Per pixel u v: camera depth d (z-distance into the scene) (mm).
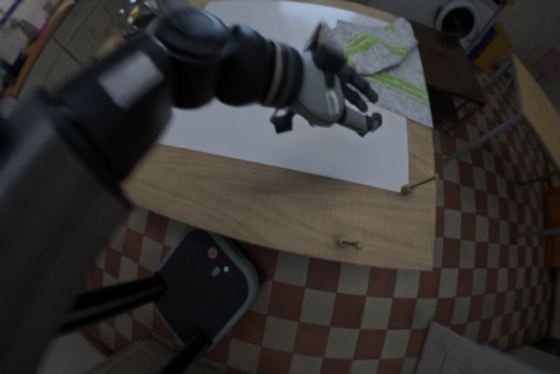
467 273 971
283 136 400
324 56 154
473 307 898
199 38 98
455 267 990
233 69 126
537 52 964
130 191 373
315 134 401
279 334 933
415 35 941
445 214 1088
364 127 211
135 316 923
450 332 705
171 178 380
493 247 1001
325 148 393
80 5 695
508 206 1078
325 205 364
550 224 919
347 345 905
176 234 1078
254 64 126
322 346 909
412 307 945
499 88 1436
